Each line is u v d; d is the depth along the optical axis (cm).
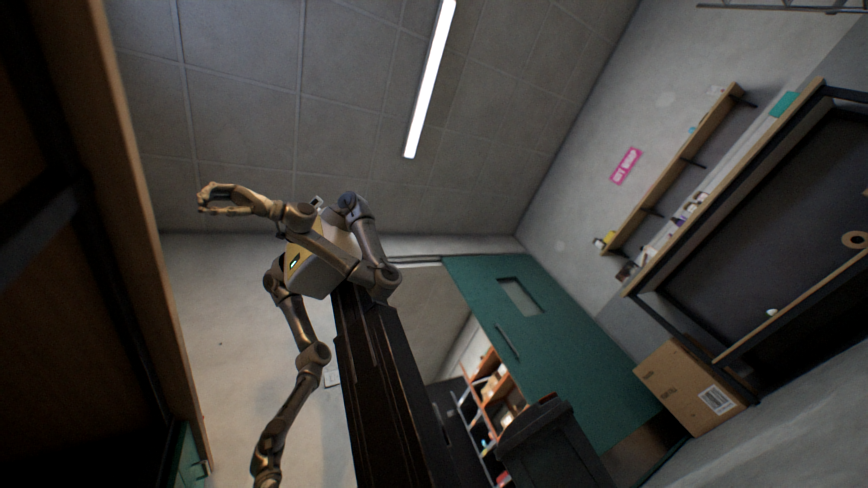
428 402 83.9
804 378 147.4
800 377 155.2
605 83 292.6
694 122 230.0
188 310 169.1
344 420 149.1
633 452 181.8
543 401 138.1
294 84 190.9
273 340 171.1
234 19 161.0
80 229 46.3
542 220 359.2
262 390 148.0
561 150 336.7
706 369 190.6
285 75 185.9
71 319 57.7
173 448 83.3
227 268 202.1
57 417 69.8
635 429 196.7
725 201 189.0
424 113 234.5
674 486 123.1
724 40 215.2
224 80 174.6
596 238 280.8
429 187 290.0
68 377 64.8
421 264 279.4
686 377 195.2
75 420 72.5
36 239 35.4
